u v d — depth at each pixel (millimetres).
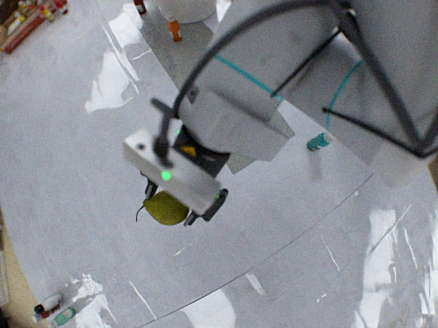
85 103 468
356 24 480
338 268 391
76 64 492
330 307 375
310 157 432
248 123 131
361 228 403
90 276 397
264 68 121
